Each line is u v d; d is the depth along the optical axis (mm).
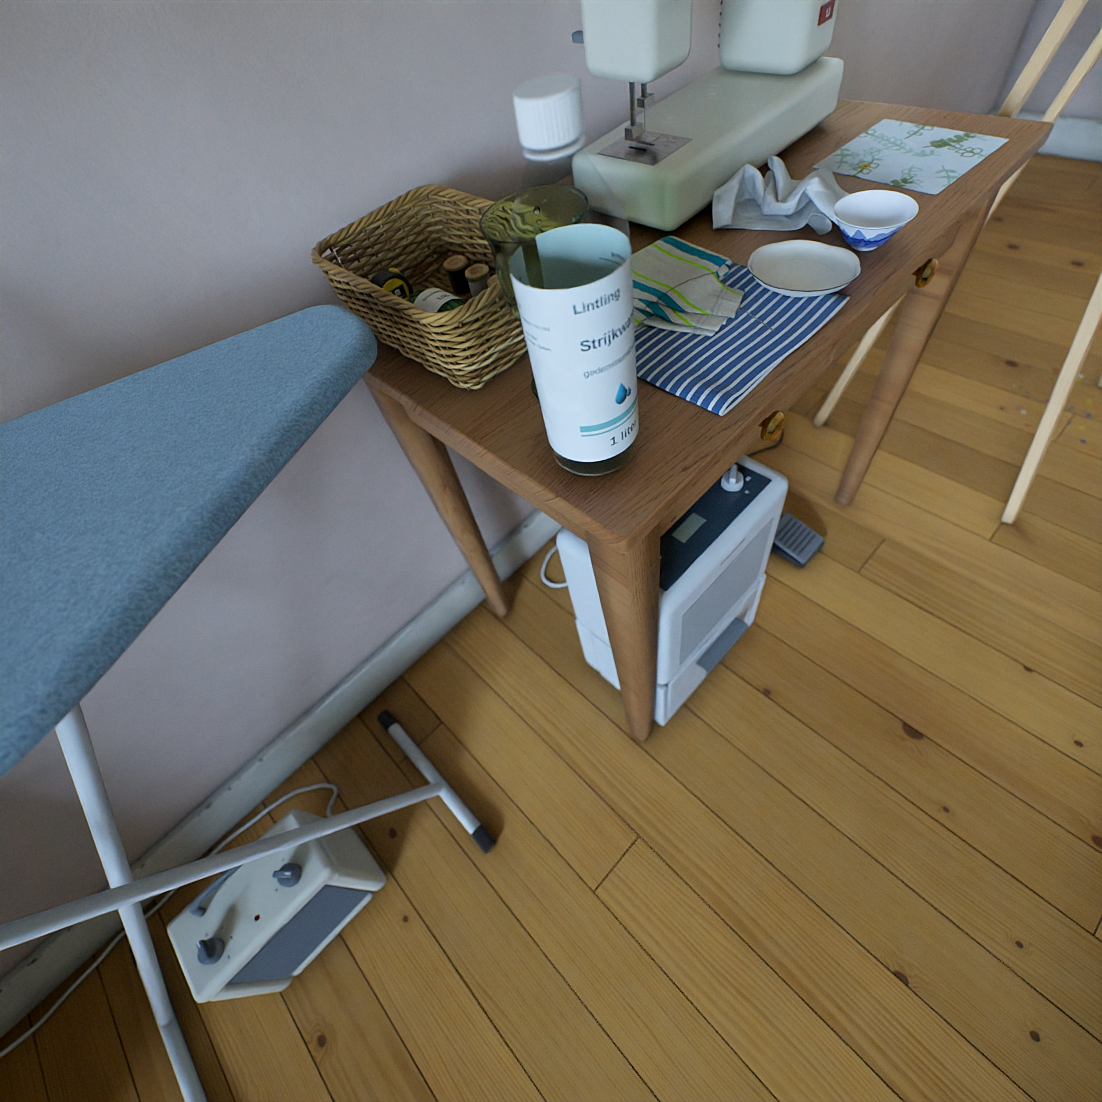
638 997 855
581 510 467
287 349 463
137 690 816
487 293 501
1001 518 1213
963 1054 764
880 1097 754
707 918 897
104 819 612
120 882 678
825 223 647
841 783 974
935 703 1022
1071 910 829
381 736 1164
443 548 1138
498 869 987
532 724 1125
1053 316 1537
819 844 928
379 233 657
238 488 386
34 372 551
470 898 968
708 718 1074
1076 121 1901
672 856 954
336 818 859
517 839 1009
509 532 1274
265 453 400
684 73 929
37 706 308
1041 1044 757
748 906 897
